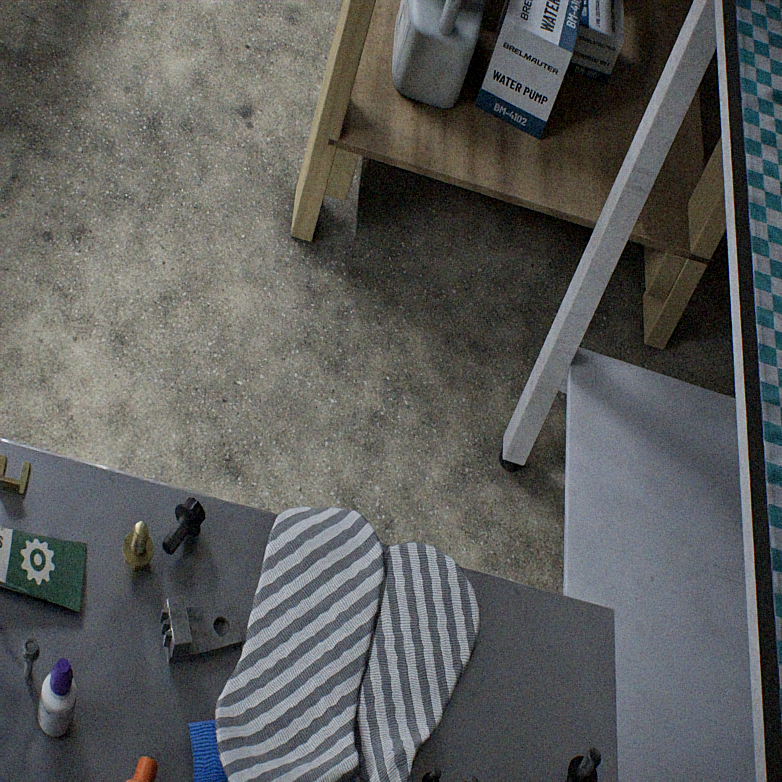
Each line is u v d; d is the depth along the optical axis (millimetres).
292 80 2732
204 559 1200
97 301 2381
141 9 2716
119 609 1159
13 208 2424
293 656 1176
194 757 1102
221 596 1188
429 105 2499
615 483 2181
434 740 1178
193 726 1113
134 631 1154
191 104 2637
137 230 2471
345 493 2333
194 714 1134
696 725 2020
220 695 1145
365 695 1177
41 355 2305
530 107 2493
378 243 2599
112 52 2646
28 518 1175
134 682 1134
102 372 2320
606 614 1279
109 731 1110
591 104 2608
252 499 2283
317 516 1249
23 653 1090
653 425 2253
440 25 2397
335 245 2570
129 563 1176
